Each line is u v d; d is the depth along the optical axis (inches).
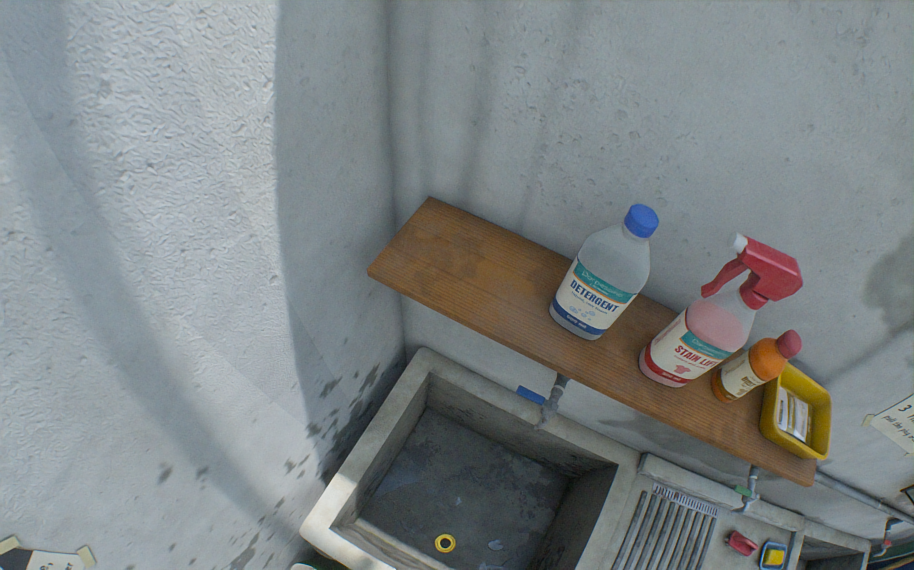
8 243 5.05
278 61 11.32
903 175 6.66
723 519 31.83
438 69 16.24
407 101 18.61
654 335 18.83
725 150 11.99
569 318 17.93
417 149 21.00
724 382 16.10
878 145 7.00
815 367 15.80
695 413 16.36
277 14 9.99
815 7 5.72
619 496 33.73
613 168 15.74
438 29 14.51
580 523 35.76
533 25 12.51
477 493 46.83
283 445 25.98
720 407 16.51
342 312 26.19
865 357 12.71
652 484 35.00
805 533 27.97
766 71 8.73
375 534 42.85
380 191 23.32
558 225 20.10
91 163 6.86
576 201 18.27
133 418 11.41
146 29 6.32
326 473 39.29
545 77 14.10
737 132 11.14
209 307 13.95
